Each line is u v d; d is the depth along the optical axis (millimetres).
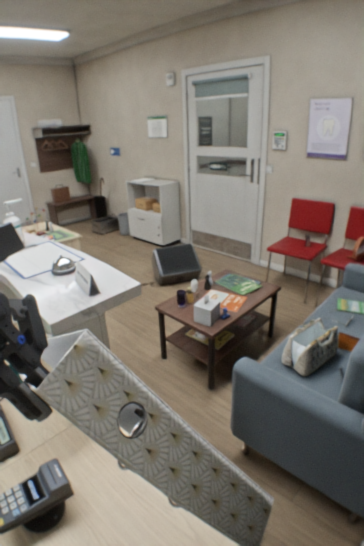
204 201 4066
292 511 1323
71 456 848
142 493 751
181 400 1968
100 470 809
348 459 1088
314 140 2874
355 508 1127
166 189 4138
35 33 3281
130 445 285
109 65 4468
